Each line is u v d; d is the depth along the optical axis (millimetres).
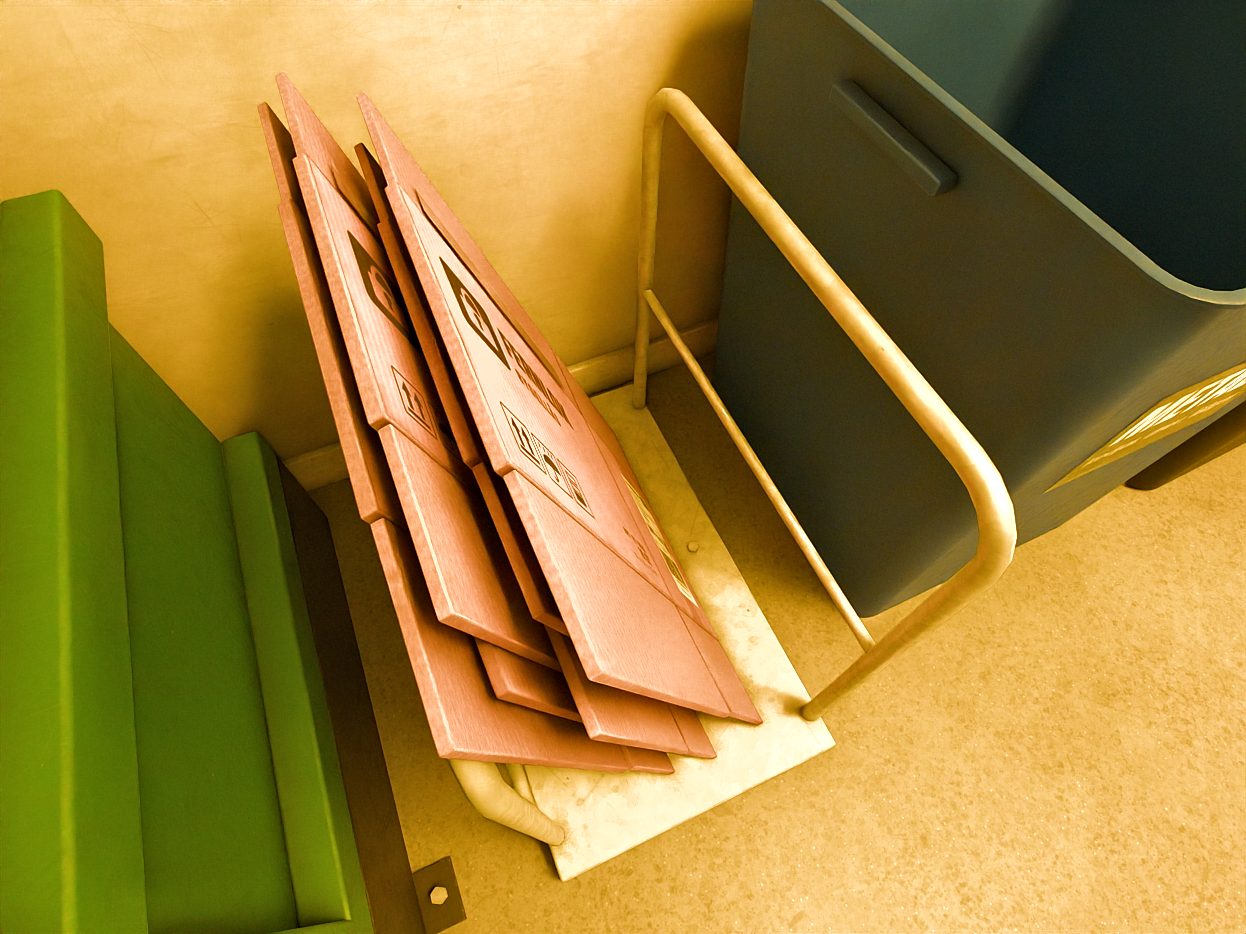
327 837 532
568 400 638
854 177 520
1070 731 776
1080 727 779
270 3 487
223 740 496
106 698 321
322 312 344
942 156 434
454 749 240
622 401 967
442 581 257
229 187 577
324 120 565
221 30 488
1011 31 720
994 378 465
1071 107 734
